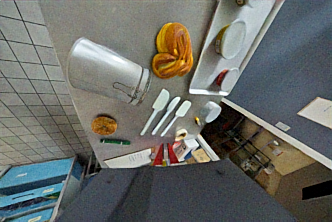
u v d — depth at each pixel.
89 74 0.131
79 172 1.467
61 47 0.157
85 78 0.133
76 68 0.121
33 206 1.039
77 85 0.142
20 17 0.474
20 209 0.982
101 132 0.301
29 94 0.723
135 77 0.167
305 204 1.320
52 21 0.133
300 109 0.800
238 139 3.343
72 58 0.114
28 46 0.562
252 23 0.283
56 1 0.122
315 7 0.661
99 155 0.404
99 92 0.163
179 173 0.059
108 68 0.141
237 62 0.380
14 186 0.912
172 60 0.225
